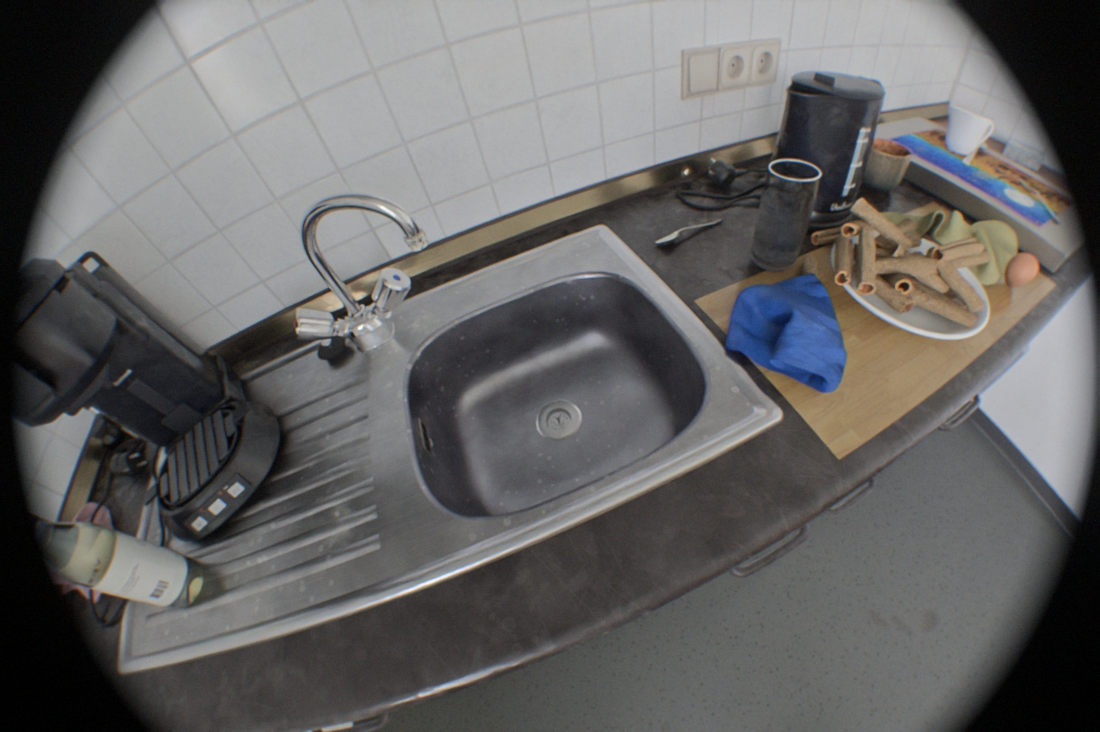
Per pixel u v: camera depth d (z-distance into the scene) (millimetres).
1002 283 392
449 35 393
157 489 369
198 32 276
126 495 438
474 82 447
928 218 452
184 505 363
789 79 585
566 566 307
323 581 331
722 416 369
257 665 280
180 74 296
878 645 758
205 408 440
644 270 517
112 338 279
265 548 359
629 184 638
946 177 500
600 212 640
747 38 507
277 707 255
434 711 863
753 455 336
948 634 713
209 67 307
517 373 633
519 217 613
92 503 402
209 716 248
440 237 597
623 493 334
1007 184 467
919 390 335
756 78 559
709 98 573
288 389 512
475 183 553
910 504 951
